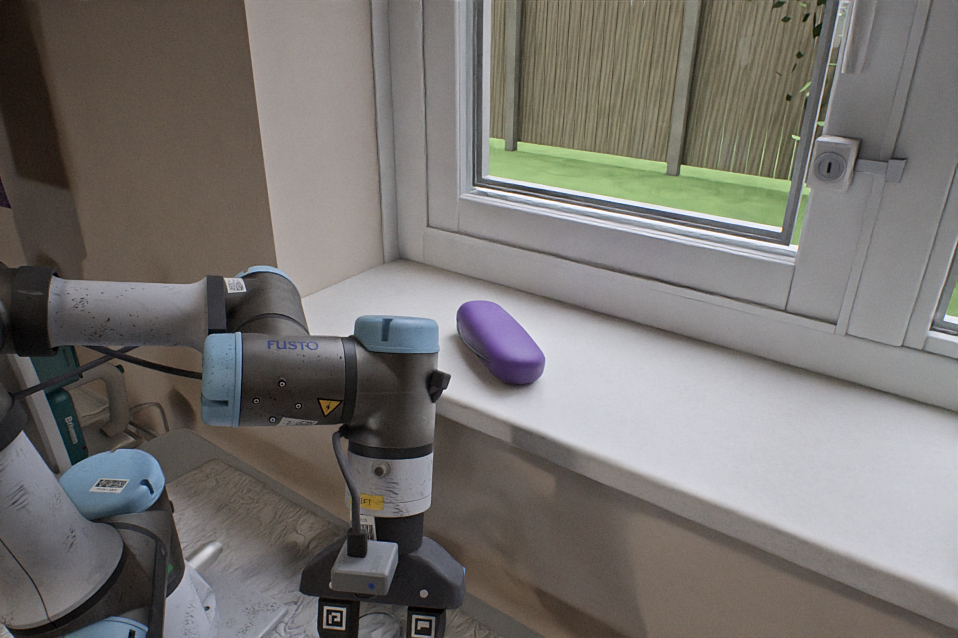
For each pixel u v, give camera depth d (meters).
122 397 1.007
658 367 0.722
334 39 0.817
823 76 0.629
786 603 0.574
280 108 0.779
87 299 0.482
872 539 0.492
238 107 0.773
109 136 0.969
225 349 0.429
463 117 0.880
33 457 0.438
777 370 0.717
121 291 0.495
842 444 0.598
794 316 0.700
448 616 0.716
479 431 0.664
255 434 1.022
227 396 0.422
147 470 0.597
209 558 0.712
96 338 0.490
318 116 0.828
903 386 0.663
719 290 0.746
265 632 0.686
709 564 0.608
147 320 0.496
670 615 0.658
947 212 0.596
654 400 0.663
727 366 0.725
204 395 0.420
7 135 1.182
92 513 0.552
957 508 0.521
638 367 0.722
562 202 0.844
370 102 0.894
